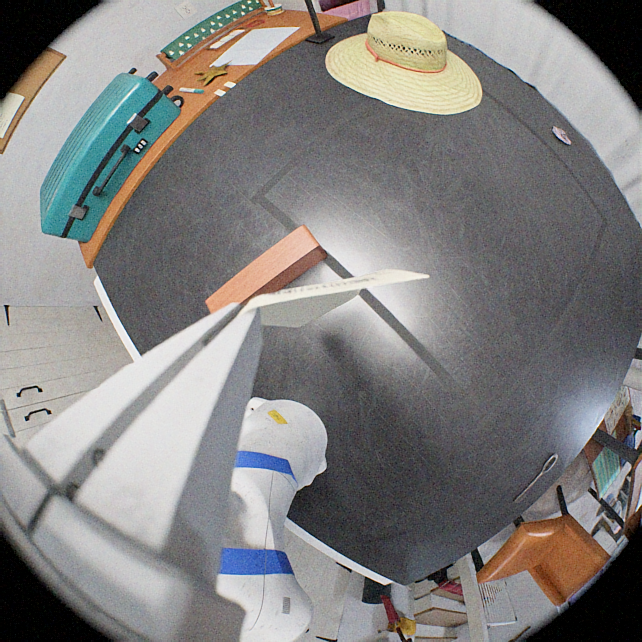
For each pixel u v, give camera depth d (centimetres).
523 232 37.2
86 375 94.8
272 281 39.0
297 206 44.9
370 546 43.3
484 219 38.8
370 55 36.8
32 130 26.7
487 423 39.2
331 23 46.6
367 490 43.4
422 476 41.5
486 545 106.8
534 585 54.7
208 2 34.6
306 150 44.4
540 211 36.0
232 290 39.0
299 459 33.7
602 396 32.2
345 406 44.0
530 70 26.1
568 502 91.8
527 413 37.4
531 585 57.8
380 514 42.9
